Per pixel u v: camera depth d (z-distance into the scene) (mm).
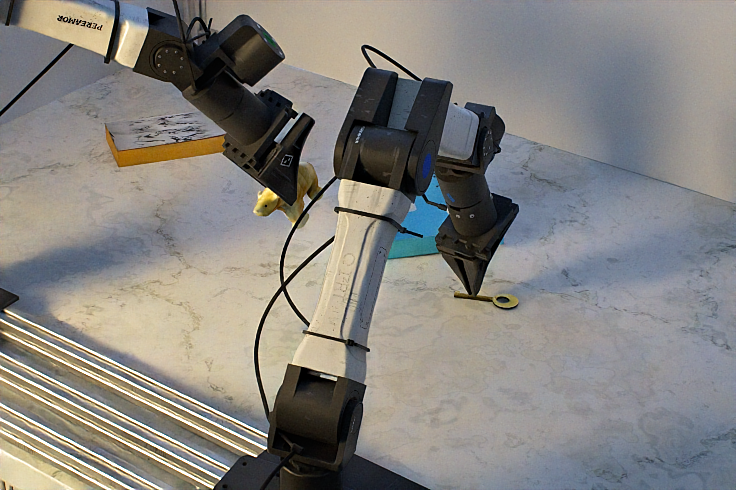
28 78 2293
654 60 2066
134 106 2344
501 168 2173
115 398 1655
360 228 1395
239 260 1927
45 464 1551
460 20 2240
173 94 2387
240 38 1632
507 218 1772
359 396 1407
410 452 1578
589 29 2108
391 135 1409
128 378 1639
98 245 1955
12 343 1746
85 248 1948
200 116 2251
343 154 1416
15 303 1827
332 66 2440
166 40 1601
